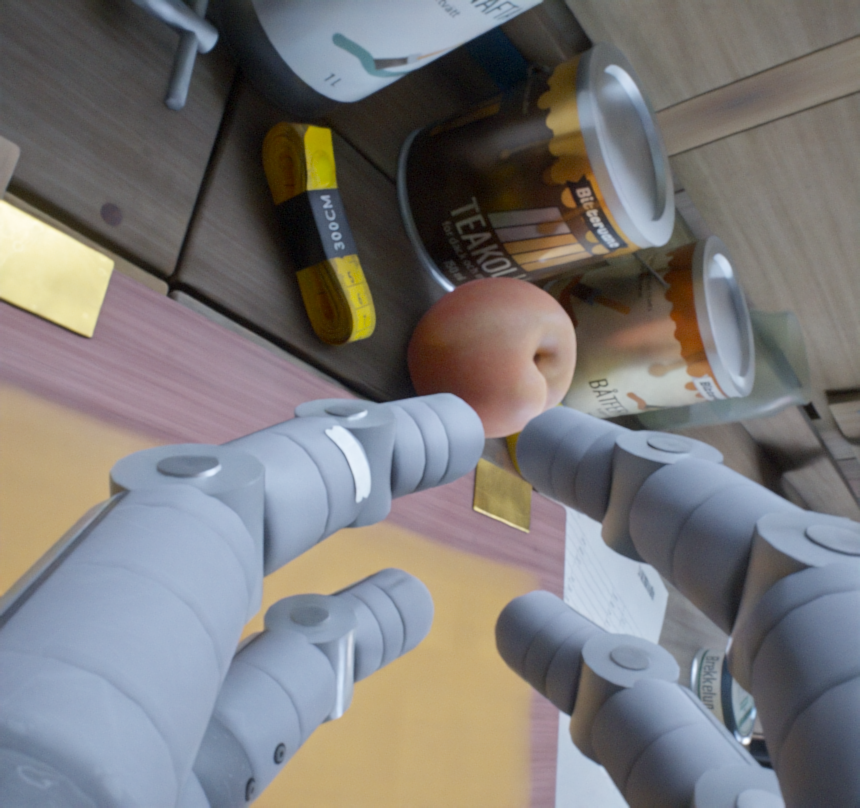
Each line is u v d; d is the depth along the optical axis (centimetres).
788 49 42.3
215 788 10.6
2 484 17.5
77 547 7.5
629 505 12.7
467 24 27.6
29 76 23.4
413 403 14.7
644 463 12.4
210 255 28.4
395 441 13.6
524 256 37.3
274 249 31.2
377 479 13.2
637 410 48.5
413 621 16.1
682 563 10.9
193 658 6.7
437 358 33.6
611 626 51.2
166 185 27.2
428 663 29.3
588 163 32.5
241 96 31.0
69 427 19.1
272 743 12.0
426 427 14.2
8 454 17.8
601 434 14.0
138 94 26.8
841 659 6.9
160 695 6.0
